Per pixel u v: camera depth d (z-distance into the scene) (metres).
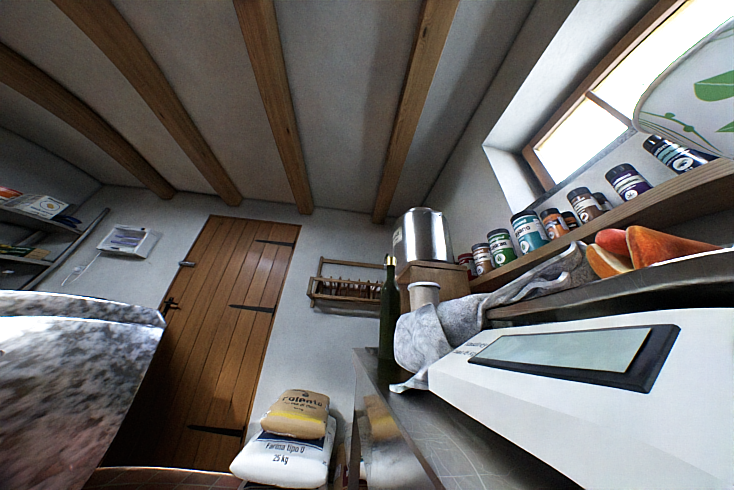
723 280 0.055
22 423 0.519
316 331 1.464
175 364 1.187
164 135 1.294
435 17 0.651
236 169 1.622
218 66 0.915
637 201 0.277
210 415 1.089
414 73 0.844
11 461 0.505
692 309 0.055
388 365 0.347
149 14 0.710
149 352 0.770
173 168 1.608
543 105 0.776
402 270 0.806
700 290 0.066
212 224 1.776
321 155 1.467
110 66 0.878
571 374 0.059
